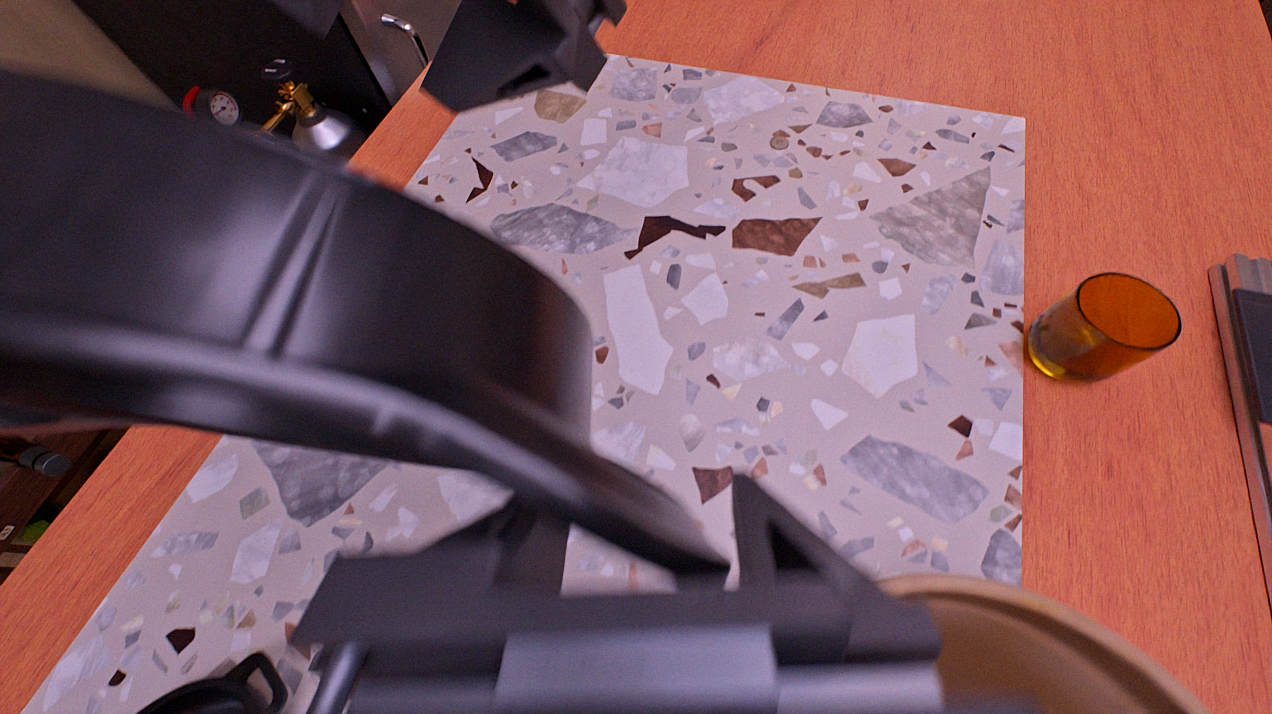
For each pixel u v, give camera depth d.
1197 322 0.500
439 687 0.079
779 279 0.556
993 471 0.447
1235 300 0.473
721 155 0.650
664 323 0.540
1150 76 0.666
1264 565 0.398
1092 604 0.396
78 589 0.453
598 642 0.076
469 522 0.114
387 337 0.101
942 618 0.327
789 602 0.075
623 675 0.072
